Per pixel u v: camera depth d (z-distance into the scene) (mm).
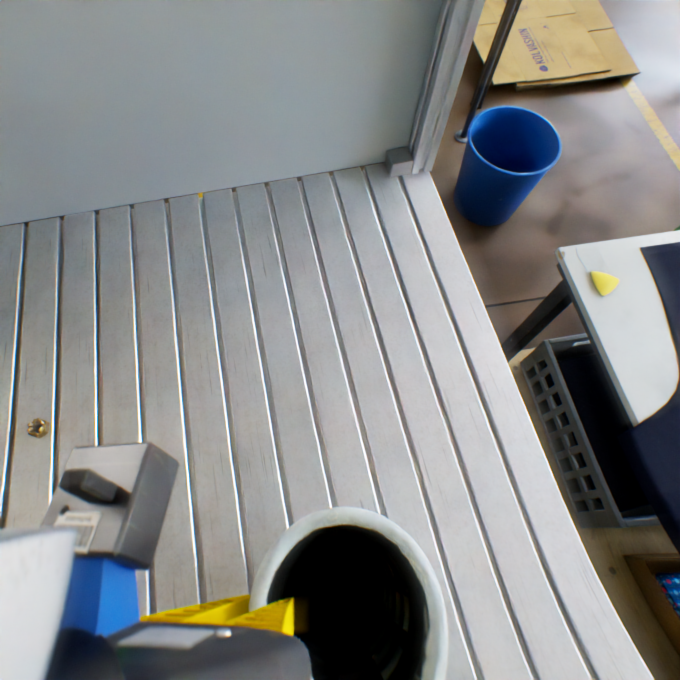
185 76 691
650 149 2062
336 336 793
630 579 1125
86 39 616
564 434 1172
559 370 1163
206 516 663
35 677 121
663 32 2382
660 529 1169
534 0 2446
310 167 912
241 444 705
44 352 768
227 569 634
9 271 834
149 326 788
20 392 740
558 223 1893
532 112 1695
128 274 832
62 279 841
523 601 620
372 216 886
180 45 649
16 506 669
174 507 668
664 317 889
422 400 734
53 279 827
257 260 844
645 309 896
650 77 2254
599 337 872
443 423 719
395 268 850
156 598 620
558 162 2031
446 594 622
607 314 892
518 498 684
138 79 680
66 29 601
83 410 727
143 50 644
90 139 752
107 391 740
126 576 189
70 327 788
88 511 192
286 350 769
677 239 964
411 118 857
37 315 797
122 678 170
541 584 628
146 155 804
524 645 612
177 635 199
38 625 121
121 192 866
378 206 897
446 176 1998
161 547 646
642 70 2275
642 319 887
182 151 812
